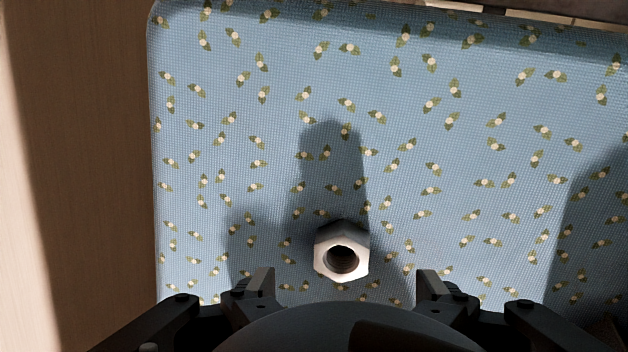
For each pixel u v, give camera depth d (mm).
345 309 90
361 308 91
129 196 782
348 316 87
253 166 290
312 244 310
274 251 318
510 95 248
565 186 266
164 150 295
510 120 254
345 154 277
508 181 269
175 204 313
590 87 240
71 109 575
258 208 304
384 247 303
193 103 277
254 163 289
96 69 618
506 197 274
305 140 277
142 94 769
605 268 285
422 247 298
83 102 599
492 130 258
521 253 289
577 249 282
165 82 274
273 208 302
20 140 492
